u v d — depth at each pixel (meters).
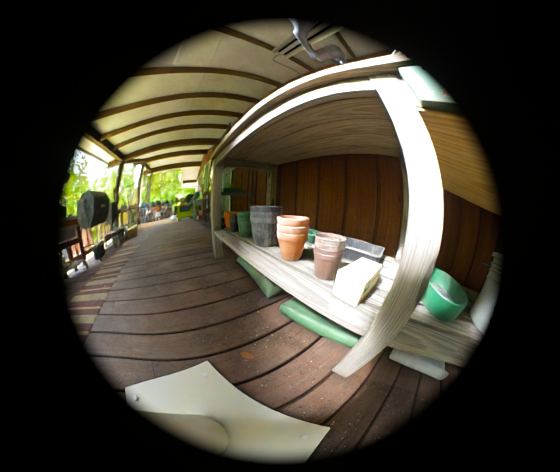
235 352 0.322
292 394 0.163
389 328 0.138
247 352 0.330
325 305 0.283
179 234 1.764
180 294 0.553
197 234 1.798
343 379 0.189
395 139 0.250
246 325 0.462
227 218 1.592
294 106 0.221
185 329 0.351
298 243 0.485
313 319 0.444
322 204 0.924
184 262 0.924
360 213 0.717
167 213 4.278
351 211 0.763
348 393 0.116
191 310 0.471
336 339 0.356
